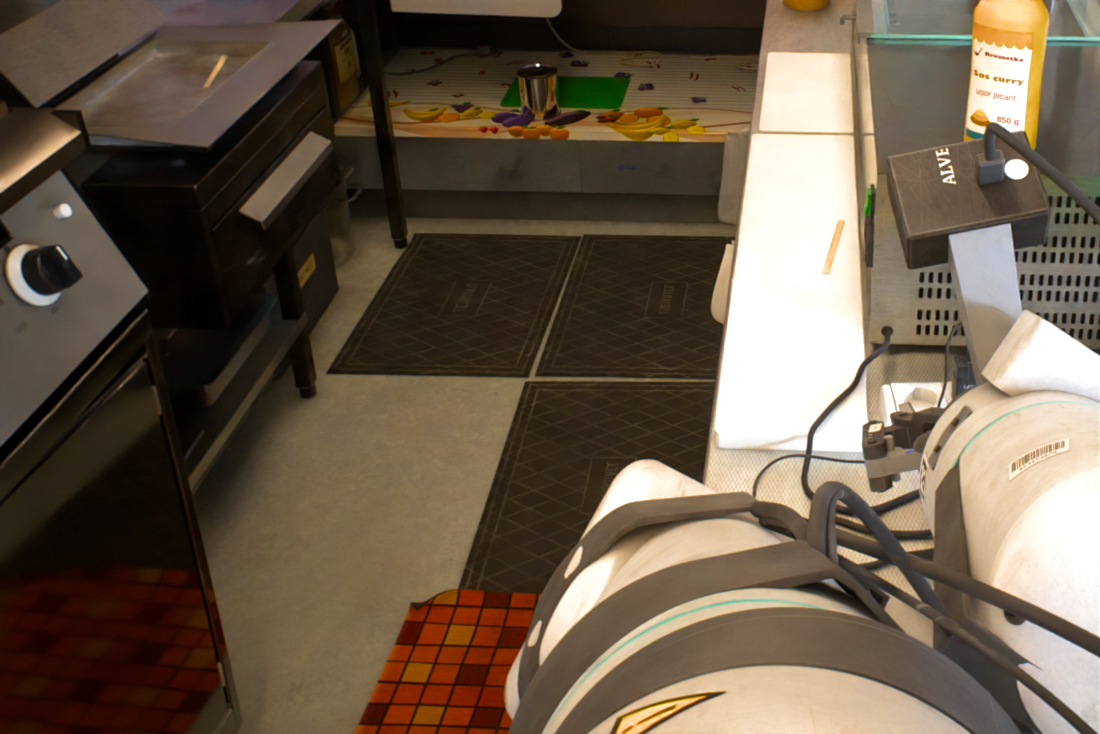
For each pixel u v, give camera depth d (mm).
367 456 2607
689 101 3484
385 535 2402
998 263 583
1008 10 1415
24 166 1422
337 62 3360
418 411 2741
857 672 224
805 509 1300
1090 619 401
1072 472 417
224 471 2569
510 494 2496
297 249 2916
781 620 242
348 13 3824
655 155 3345
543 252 3348
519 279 3224
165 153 1945
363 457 2605
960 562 440
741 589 299
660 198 3477
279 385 2827
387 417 2722
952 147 599
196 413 2404
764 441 1379
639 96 3514
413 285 3197
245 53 2269
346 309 3105
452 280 3219
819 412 1408
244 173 2000
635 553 411
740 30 3795
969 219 578
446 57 3772
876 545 411
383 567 2329
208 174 1886
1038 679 403
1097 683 402
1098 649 360
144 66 2220
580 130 3306
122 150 1949
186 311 1943
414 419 2716
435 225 3488
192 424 2375
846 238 1764
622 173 3372
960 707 229
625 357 2915
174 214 1869
